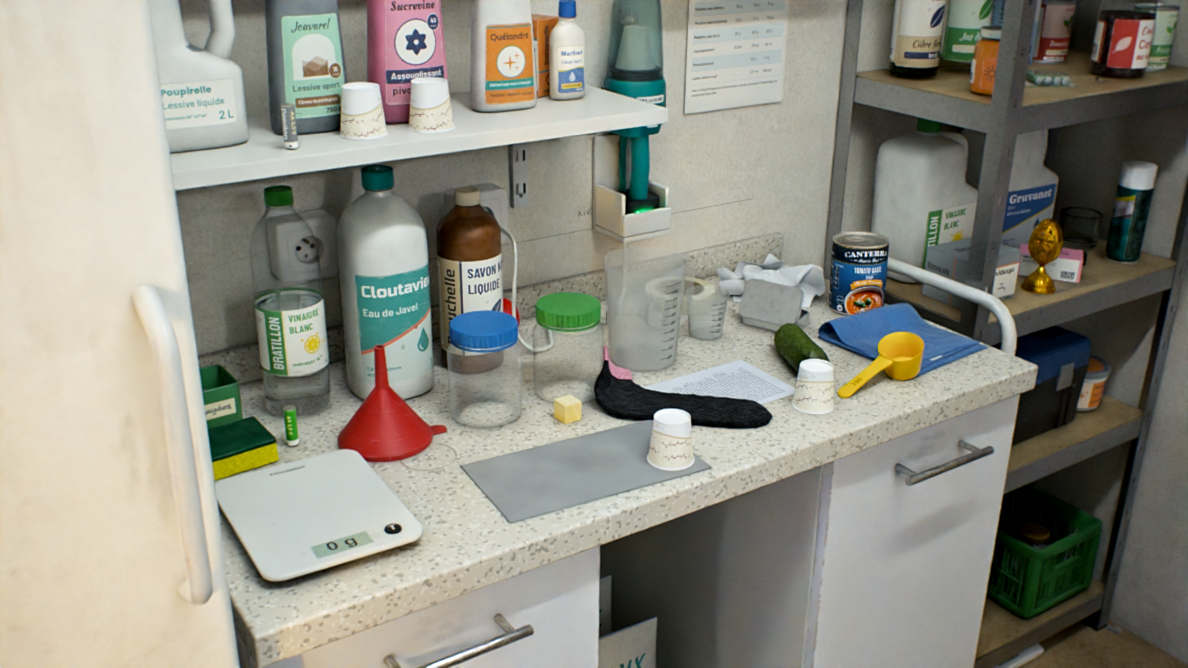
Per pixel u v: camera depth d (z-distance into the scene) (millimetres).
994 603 2417
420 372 1508
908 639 1726
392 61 1368
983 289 1853
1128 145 2264
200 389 906
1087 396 2292
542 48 1543
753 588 1685
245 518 1206
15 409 828
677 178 1882
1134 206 2137
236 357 1535
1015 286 2059
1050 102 1793
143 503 907
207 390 1391
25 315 811
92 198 810
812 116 2006
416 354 1494
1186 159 2172
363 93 1310
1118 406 2340
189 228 1461
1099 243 2297
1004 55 1721
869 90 1961
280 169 1241
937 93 1846
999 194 1794
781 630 1649
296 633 1077
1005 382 1605
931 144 1996
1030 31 1706
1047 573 2347
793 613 1617
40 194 790
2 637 879
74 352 838
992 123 1764
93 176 805
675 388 1553
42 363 828
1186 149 2168
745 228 2005
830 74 1997
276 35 1294
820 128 2026
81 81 781
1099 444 2236
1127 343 2355
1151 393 2281
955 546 1713
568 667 1331
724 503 1702
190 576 891
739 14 1835
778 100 1942
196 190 1450
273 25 1291
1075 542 2355
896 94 1913
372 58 1374
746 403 1496
